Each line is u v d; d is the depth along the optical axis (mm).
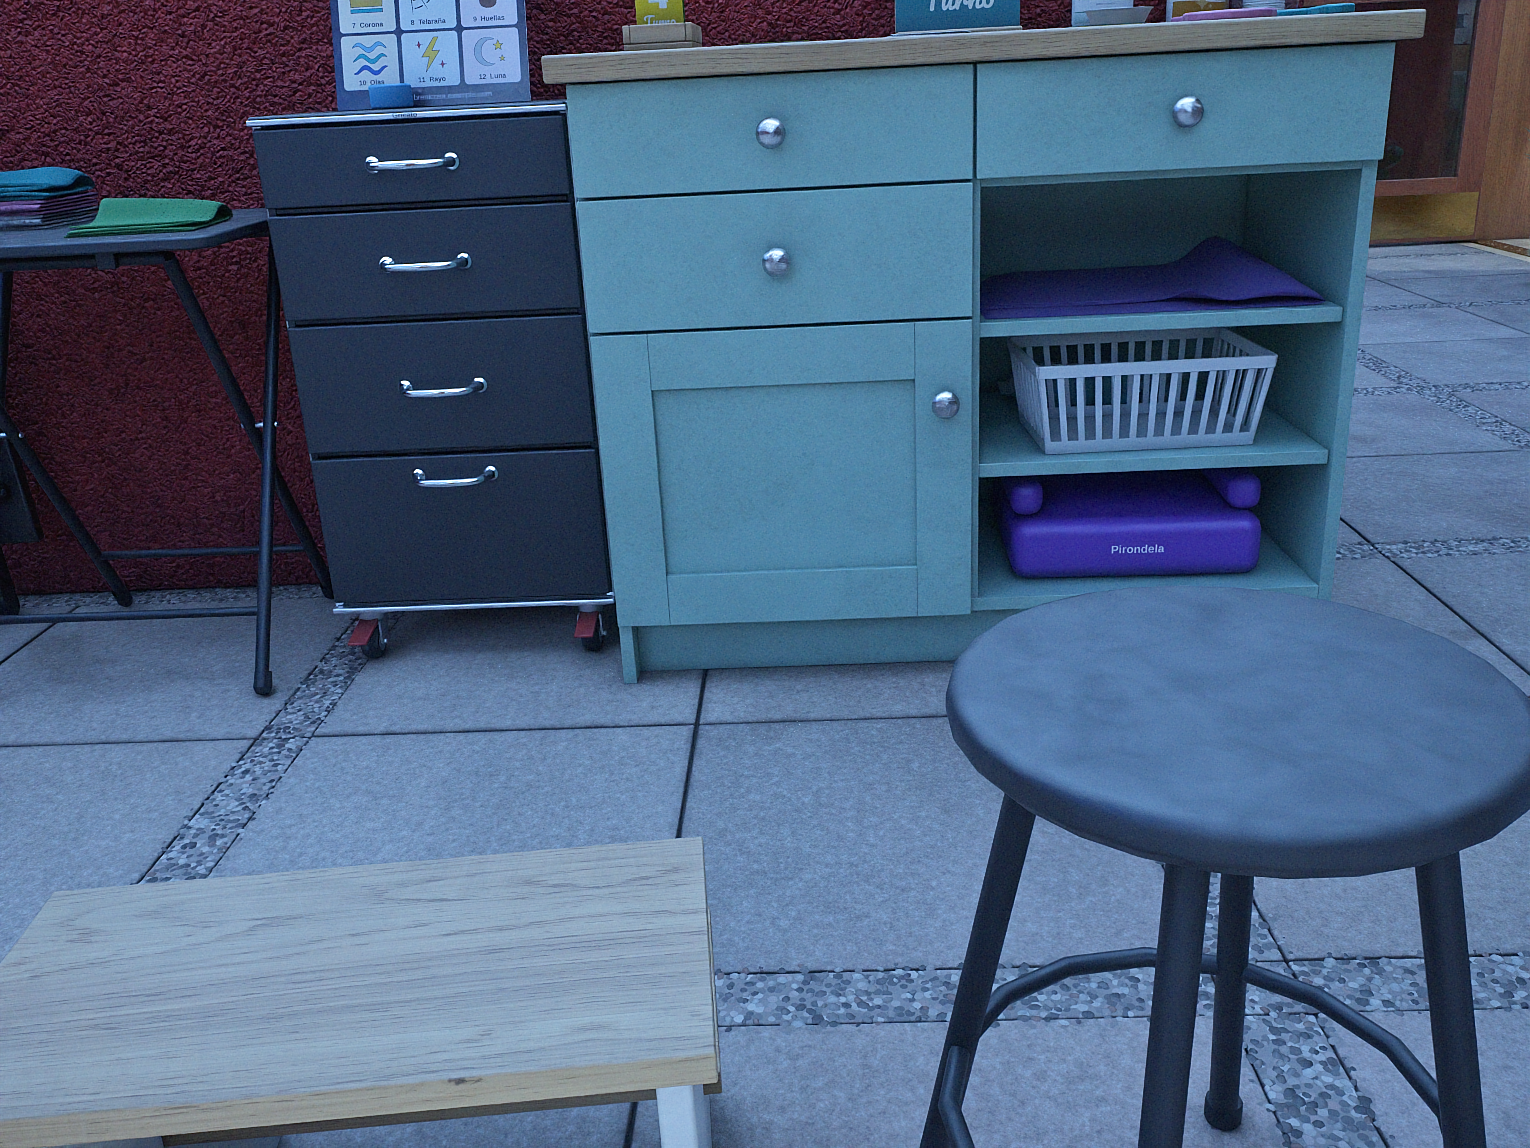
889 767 1547
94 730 1744
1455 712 661
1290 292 1618
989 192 1955
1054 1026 1117
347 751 1652
